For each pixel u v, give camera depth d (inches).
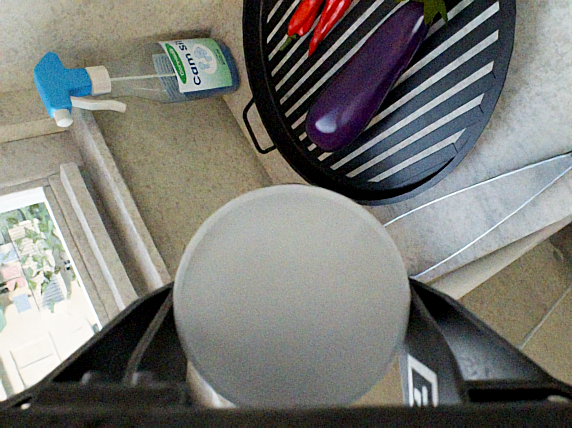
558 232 35.82
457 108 13.92
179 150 22.89
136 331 4.44
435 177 14.40
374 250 4.25
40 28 18.08
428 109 14.84
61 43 19.34
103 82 18.95
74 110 19.70
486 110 12.37
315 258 4.26
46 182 20.38
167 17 21.31
